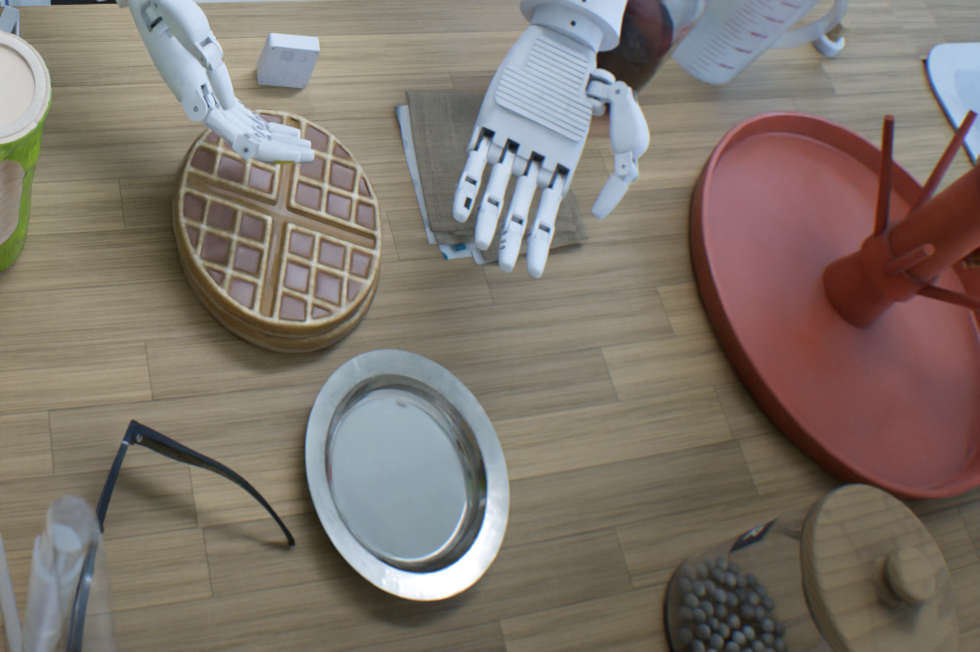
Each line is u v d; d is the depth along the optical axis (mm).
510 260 649
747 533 619
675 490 715
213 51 640
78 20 869
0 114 597
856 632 510
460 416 706
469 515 679
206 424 696
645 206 851
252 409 706
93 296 735
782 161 891
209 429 694
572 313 784
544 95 695
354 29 910
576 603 661
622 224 837
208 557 648
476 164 701
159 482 670
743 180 871
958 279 848
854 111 954
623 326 784
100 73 843
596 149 877
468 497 687
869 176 899
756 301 803
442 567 648
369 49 900
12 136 587
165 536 651
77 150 799
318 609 639
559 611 657
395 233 801
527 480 705
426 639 637
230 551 652
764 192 866
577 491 705
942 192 714
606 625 656
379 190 820
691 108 921
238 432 696
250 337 721
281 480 682
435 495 686
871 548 537
